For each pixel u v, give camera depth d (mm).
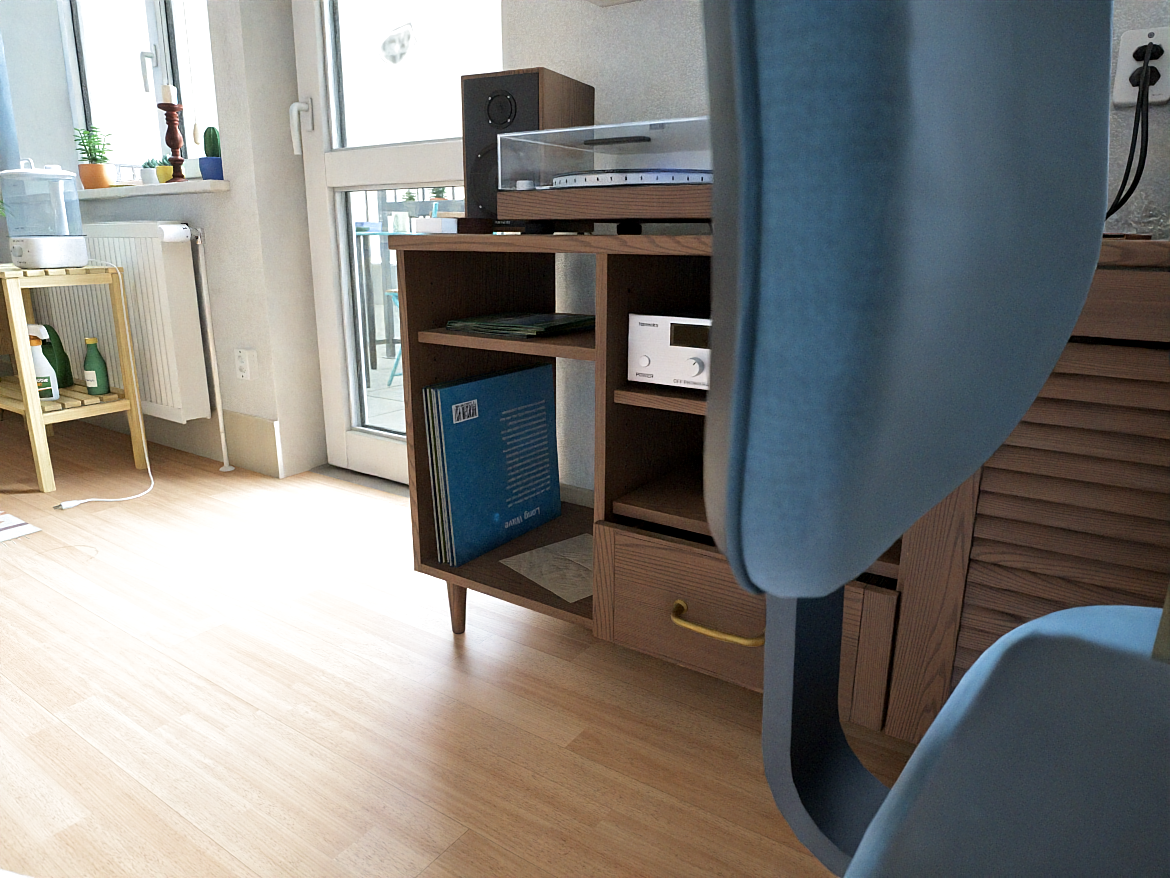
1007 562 793
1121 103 988
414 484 1312
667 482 1197
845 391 200
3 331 2676
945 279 271
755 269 195
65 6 2849
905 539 866
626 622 1091
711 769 1046
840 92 174
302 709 1174
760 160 187
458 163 1842
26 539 1818
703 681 1255
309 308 2285
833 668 474
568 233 1550
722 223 205
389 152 1960
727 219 202
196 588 1574
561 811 969
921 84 194
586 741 1105
